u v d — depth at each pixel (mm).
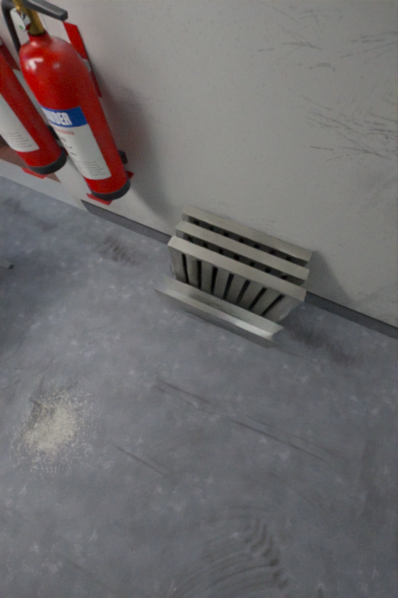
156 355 1030
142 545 783
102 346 1040
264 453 895
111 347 1039
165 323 1088
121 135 717
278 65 413
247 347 1054
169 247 764
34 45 455
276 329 952
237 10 375
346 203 590
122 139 730
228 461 882
